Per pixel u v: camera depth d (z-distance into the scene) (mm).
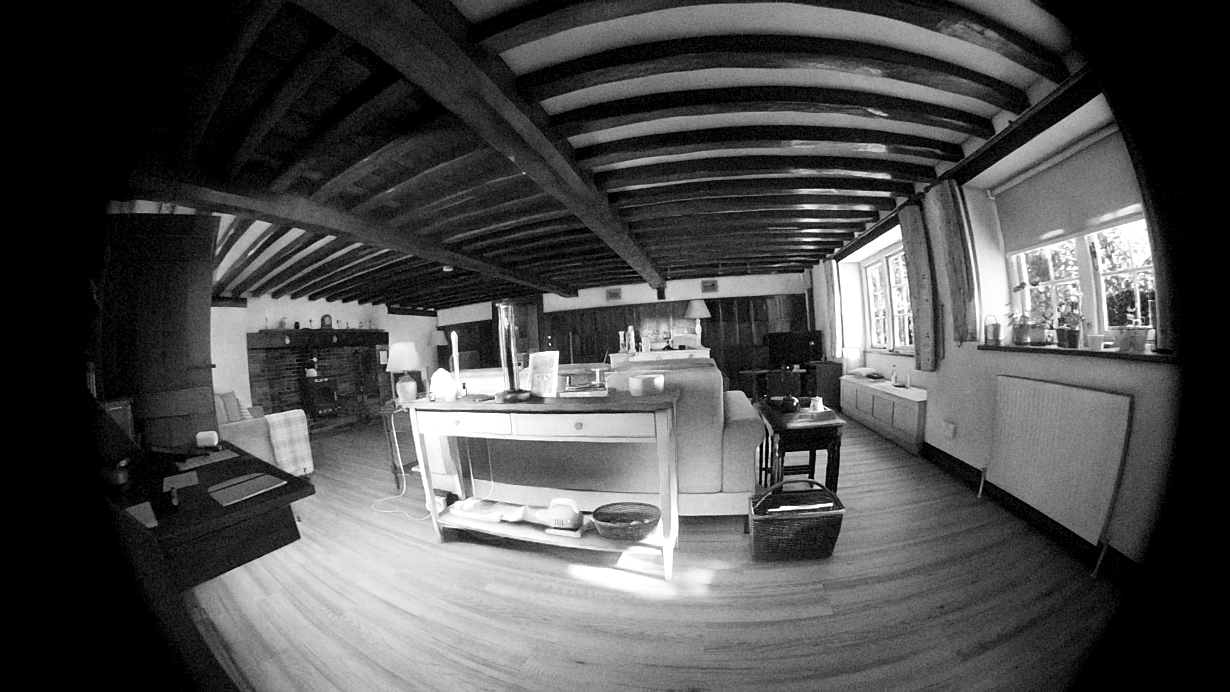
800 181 2105
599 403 1263
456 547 1527
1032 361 990
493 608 1090
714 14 791
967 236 1339
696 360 1728
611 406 1253
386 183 1644
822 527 1234
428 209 2036
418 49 626
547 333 6330
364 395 4706
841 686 589
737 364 5653
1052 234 850
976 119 924
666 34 910
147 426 514
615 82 1194
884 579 998
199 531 204
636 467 1655
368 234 1971
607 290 6049
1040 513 805
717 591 1180
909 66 751
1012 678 278
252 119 612
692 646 895
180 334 743
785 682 669
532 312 10940
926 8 437
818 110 1208
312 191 1374
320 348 4649
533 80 1058
